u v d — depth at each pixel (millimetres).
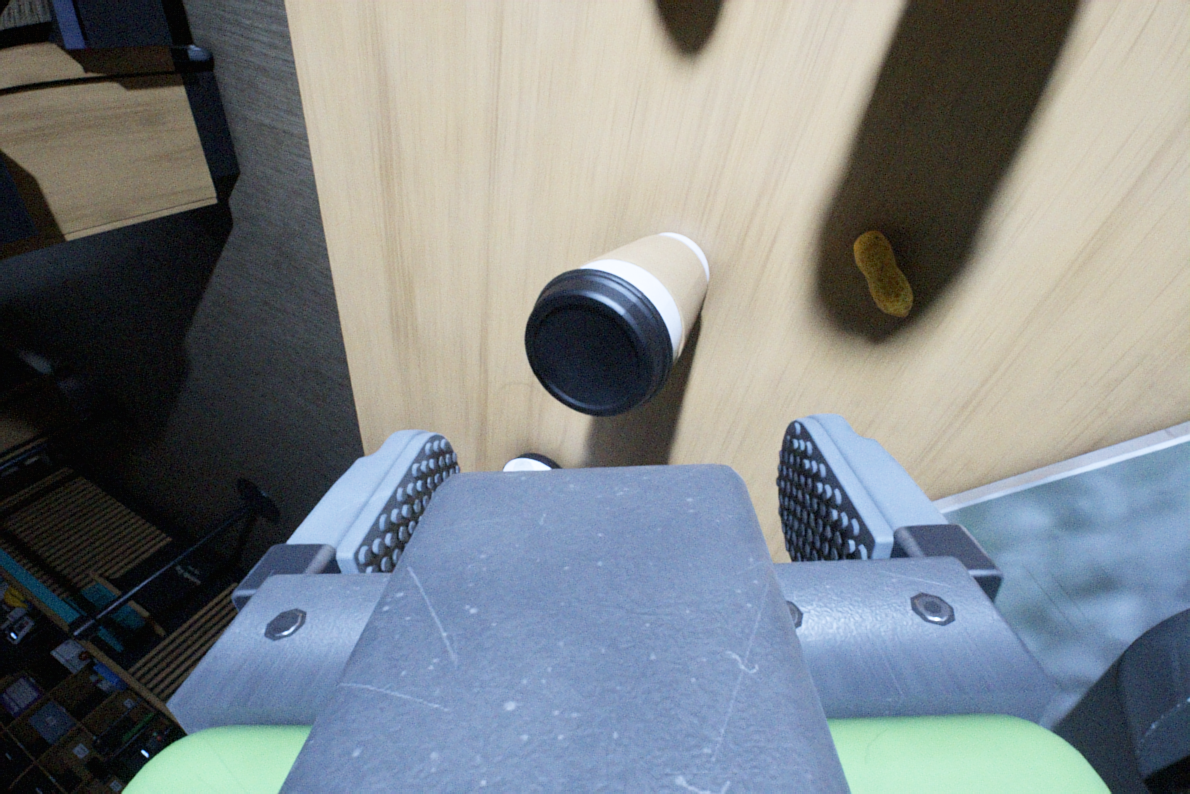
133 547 3914
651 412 354
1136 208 193
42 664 4832
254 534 3403
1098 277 209
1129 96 178
